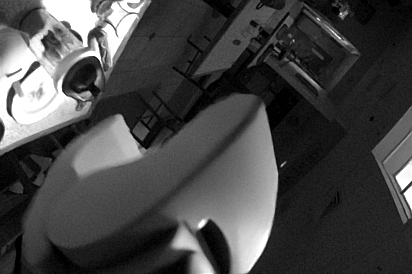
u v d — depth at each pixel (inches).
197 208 3.72
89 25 20.46
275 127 313.46
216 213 4.04
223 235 4.33
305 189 187.55
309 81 270.02
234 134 4.20
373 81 213.98
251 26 64.24
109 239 2.96
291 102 288.91
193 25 114.29
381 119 147.11
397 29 228.34
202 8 107.78
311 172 203.77
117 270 3.07
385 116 143.89
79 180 4.19
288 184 219.84
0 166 40.67
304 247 122.21
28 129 22.65
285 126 308.72
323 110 197.64
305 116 296.96
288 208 188.54
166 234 3.43
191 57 144.06
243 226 4.68
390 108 143.60
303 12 350.79
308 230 133.80
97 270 3.13
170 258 3.20
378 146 129.96
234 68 269.18
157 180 3.62
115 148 6.39
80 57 13.10
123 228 3.02
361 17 241.67
